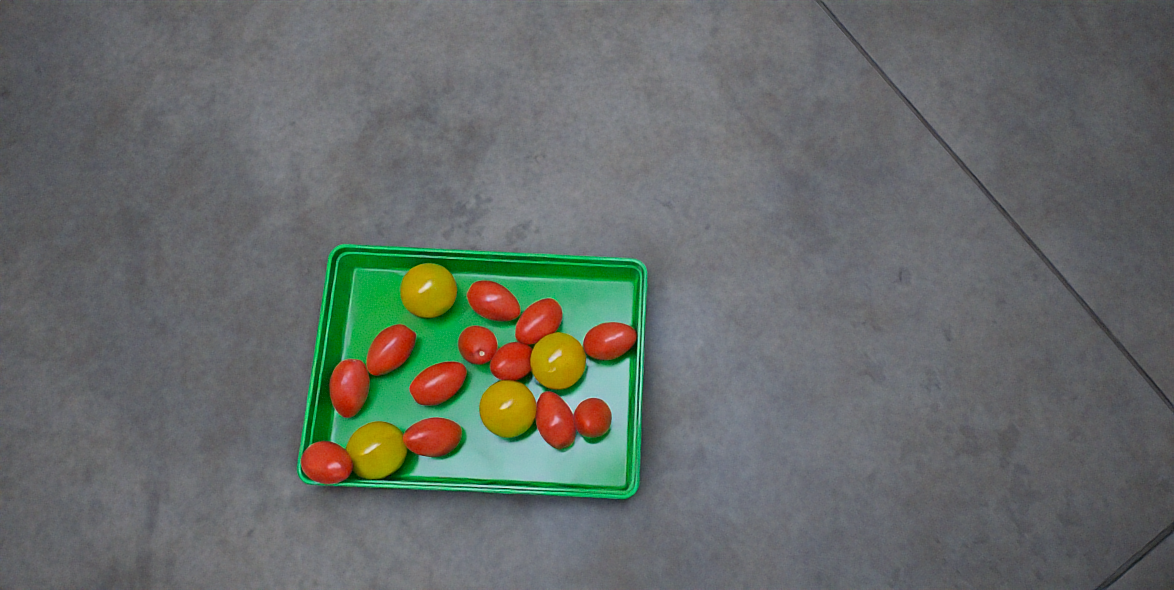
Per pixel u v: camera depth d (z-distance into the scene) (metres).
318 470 0.969
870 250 1.138
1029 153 1.175
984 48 1.218
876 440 1.071
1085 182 1.163
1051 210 1.152
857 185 1.163
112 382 1.094
